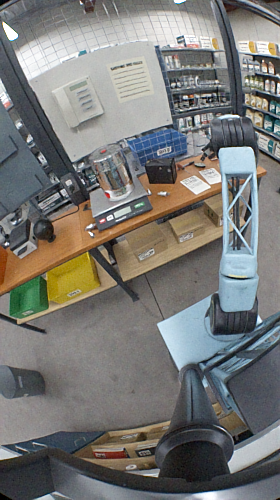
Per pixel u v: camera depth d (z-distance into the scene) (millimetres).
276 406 116
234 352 315
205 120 2300
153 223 1238
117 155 693
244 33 818
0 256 906
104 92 608
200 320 581
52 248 889
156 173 901
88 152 840
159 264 1229
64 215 1031
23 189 820
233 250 415
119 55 460
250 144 300
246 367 170
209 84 1825
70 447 499
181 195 864
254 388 146
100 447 565
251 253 363
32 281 1337
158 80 620
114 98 650
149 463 352
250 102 1889
